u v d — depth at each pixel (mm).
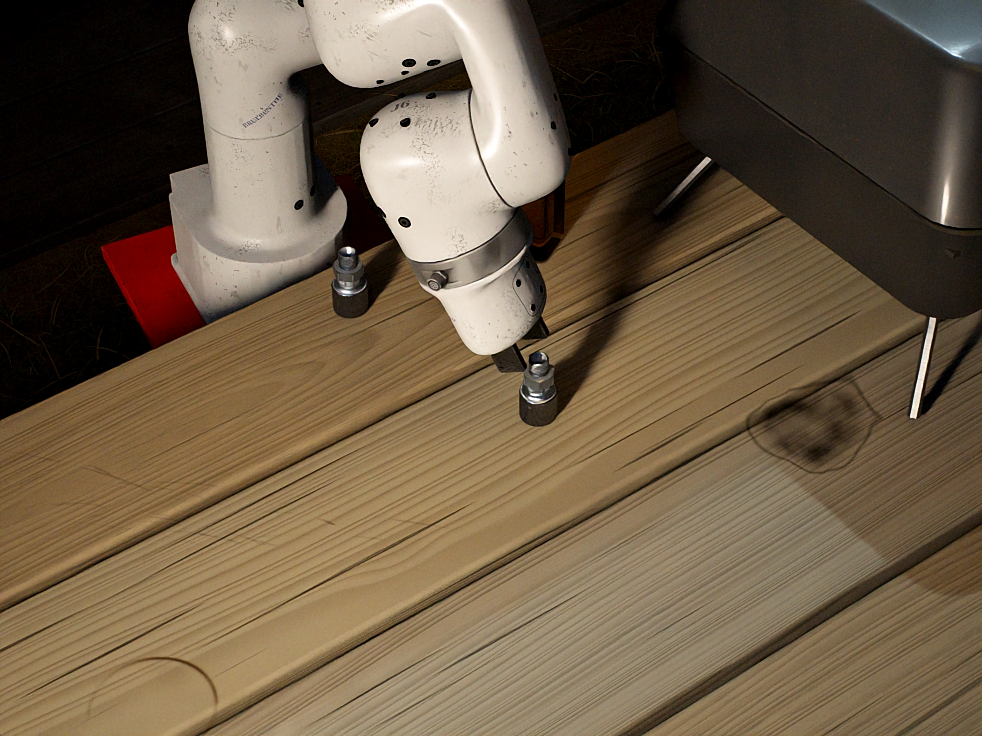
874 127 1262
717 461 1330
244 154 1523
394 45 1216
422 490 1314
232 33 1457
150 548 1279
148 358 1404
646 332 1419
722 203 1520
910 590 1251
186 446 1343
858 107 1269
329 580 1260
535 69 1214
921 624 1232
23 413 1366
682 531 1287
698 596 1249
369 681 1204
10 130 2812
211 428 1355
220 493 1319
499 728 1179
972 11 1251
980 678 1203
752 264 1470
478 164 1213
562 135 1227
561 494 1310
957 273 1267
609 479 1320
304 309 1439
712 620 1235
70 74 2905
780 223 1503
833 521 1292
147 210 2721
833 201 1321
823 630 1229
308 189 1571
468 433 1350
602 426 1354
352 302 1421
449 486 1316
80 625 1236
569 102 2862
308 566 1268
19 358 2496
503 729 1179
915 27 1239
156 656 1218
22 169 2751
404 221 1240
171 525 1308
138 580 1261
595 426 1354
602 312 1434
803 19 1292
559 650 1220
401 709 1189
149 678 1207
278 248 1576
